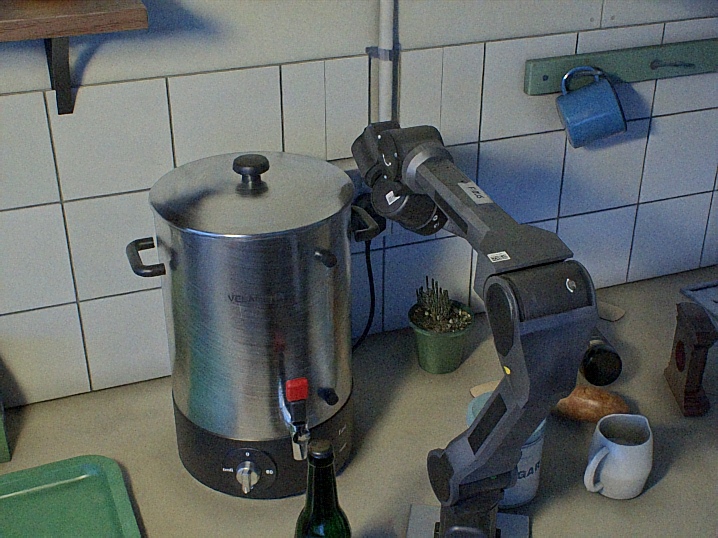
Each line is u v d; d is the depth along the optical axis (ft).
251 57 4.273
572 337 2.848
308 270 3.582
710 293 5.525
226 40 4.201
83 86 4.064
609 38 4.839
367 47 4.435
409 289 5.109
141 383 4.792
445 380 4.810
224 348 3.674
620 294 5.537
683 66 5.000
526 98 4.828
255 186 3.675
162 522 3.953
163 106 4.205
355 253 4.908
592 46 4.826
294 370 3.750
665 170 5.351
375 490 4.117
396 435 4.437
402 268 5.033
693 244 5.677
